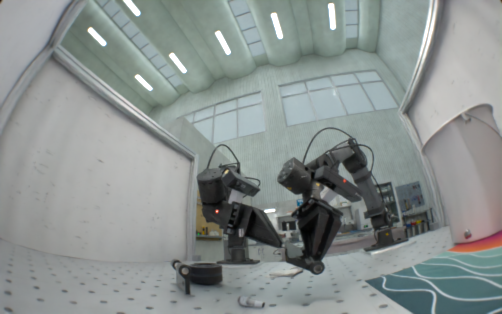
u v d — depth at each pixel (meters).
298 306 0.207
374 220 0.583
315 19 4.680
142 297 0.218
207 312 0.198
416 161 3.625
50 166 0.343
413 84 0.563
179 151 1.071
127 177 0.675
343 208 3.990
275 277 0.437
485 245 0.094
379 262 0.362
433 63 0.398
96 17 3.189
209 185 0.383
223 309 0.213
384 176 3.868
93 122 0.530
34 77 0.241
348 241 1.703
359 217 3.424
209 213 0.411
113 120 0.633
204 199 0.398
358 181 0.606
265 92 6.238
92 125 0.526
